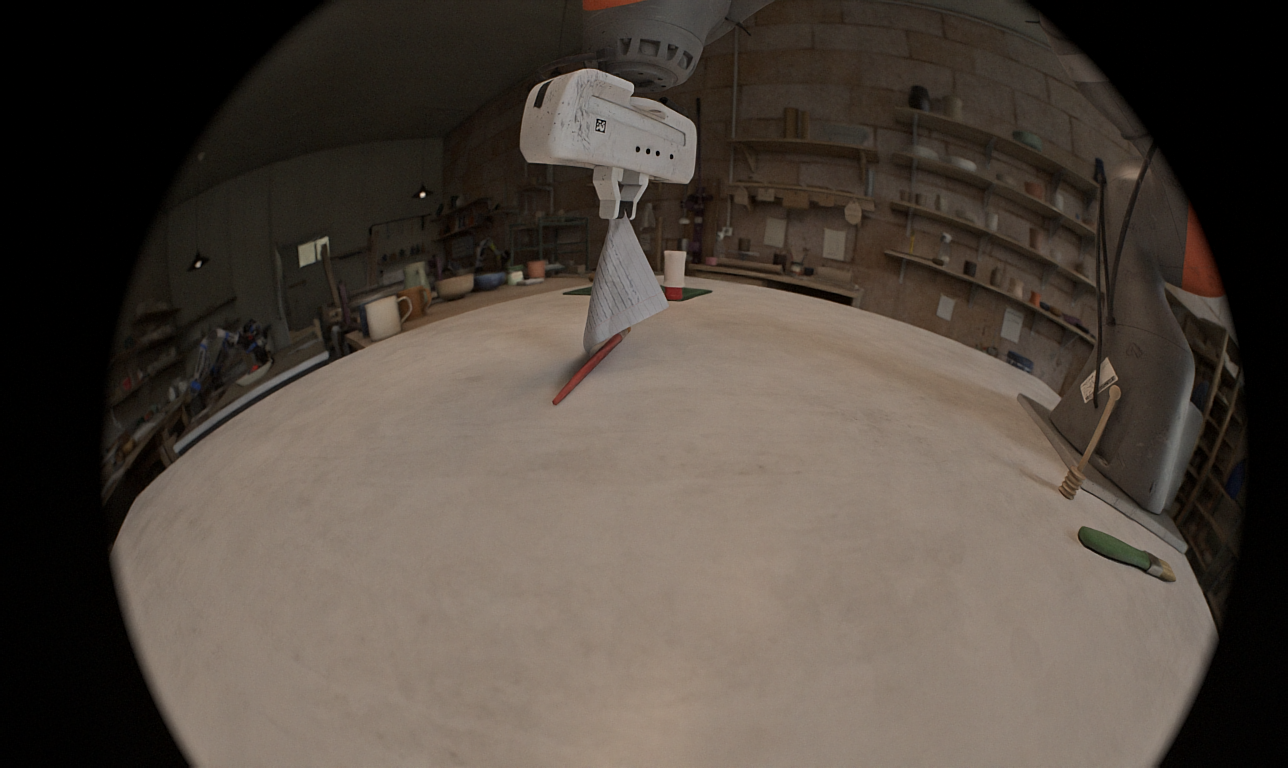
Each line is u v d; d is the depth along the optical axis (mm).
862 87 1165
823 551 141
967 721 67
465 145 3117
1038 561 121
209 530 86
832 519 158
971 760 54
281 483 144
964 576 122
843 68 1127
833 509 164
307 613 82
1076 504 161
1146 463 121
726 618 115
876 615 112
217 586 63
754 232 2201
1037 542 133
